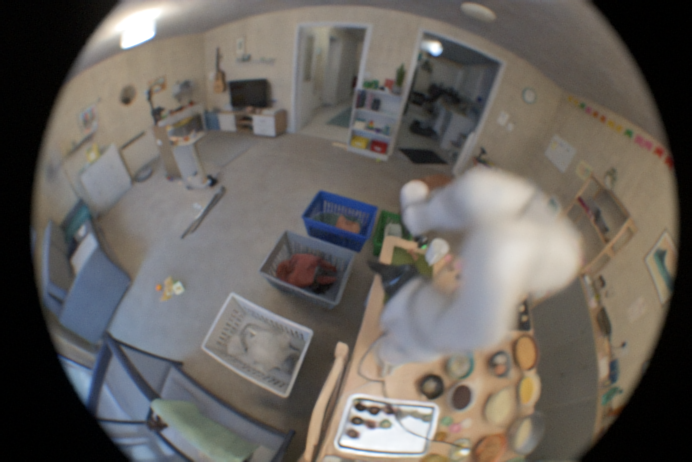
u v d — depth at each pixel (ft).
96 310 1.599
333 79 15.002
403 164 9.949
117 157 4.337
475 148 8.604
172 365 2.157
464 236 6.909
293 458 1.855
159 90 5.811
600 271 2.596
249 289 4.407
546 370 2.604
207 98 9.983
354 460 0.923
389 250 2.847
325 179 7.973
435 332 0.833
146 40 2.522
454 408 1.300
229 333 3.328
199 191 6.478
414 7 4.100
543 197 6.319
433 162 10.804
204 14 3.260
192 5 2.016
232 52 7.445
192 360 2.770
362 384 1.587
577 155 4.114
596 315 1.924
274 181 7.460
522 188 0.717
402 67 6.584
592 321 1.851
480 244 0.488
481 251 0.476
